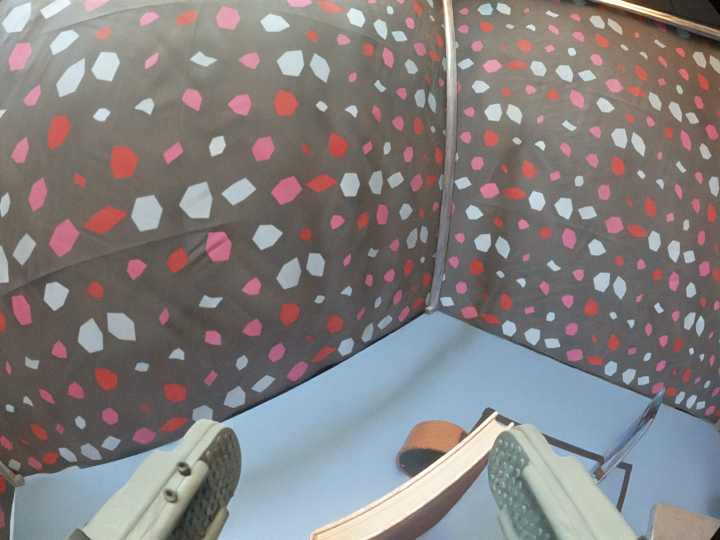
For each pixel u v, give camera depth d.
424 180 0.637
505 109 0.531
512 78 0.485
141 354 0.296
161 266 0.299
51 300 0.184
